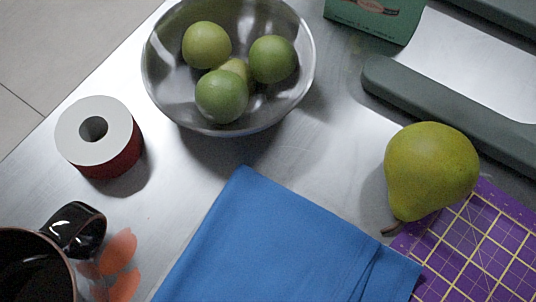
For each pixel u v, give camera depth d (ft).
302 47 1.268
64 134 1.174
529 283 1.084
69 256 0.950
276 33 1.336
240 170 1.188
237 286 1.082
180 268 1.072
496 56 1.363
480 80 1.330
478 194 1.178
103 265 1.139
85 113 1.198
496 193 1.177
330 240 1.118
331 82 1.342
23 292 1.097
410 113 1.271
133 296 1.108
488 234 1.134
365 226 1.162
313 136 1.271
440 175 0.994
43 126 1.310
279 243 1.121
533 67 1.343
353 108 1.304
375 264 1.095
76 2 5.245
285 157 1.248
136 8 5.183
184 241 1.160
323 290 1.071
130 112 1.209
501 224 1.144
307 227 1.135
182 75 1.326
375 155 1.242
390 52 1.380
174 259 1.110
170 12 1.267
